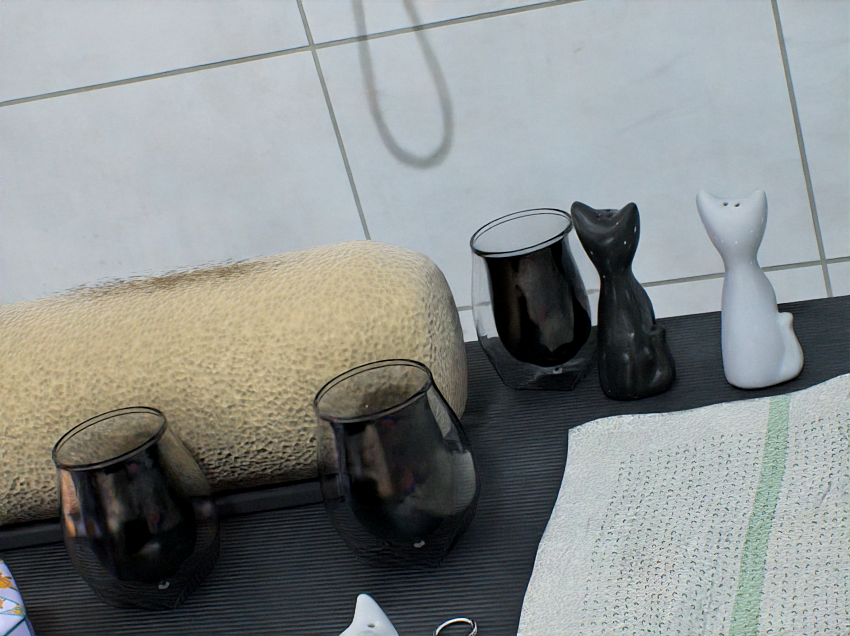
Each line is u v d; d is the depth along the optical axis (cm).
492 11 119.7
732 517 91.5
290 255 104.5
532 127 122.6
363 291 100.0
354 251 102.4
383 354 99.2
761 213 100.5
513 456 104.1
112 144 131.1
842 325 108.3
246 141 128.3
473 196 125.9
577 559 91.7
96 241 135.0
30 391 103.4
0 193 135.2
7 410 103.8
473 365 116.2
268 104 126.6
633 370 105.2
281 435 101.1
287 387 99.9
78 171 132.7
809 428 97.2
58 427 103.1
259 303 101.3
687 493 94.8
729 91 118.1
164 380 101.5
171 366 101.4
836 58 115.5
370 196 127.8
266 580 98.6
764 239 122.0
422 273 102.1
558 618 87.4
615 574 89.8
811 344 107.2
